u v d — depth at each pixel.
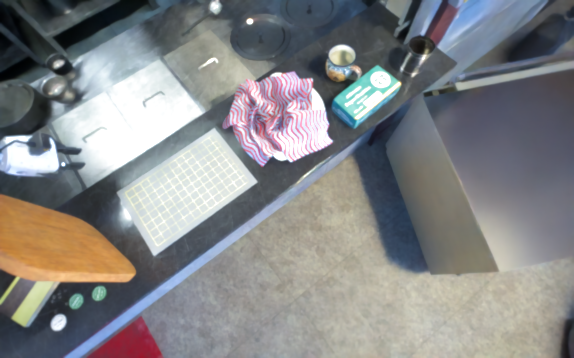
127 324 1.713
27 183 1.079
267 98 0.942
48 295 0.793
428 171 1.384
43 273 0.483
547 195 1.124
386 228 1.830
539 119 1.236
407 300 1.684
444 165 1.246
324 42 1.058
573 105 1.251
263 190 0.875
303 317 1.680
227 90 1.179
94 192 0.900
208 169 0.905
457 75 1.363
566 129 1.214
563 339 1.580
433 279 1.715
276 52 1.236
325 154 0.906
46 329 0.772
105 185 0.906
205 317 1.706
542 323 1.611
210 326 1.688
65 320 0.775
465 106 1.275
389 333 1.631
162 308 1.734
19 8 2.028
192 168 0.909
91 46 2.476
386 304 1.682
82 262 0.604
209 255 1.718
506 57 2.229
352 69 0.921
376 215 1.862
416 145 1.446
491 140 1.214
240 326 1.680
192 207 0.865
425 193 1.454
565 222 1.086
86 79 1.244
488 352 1.576
